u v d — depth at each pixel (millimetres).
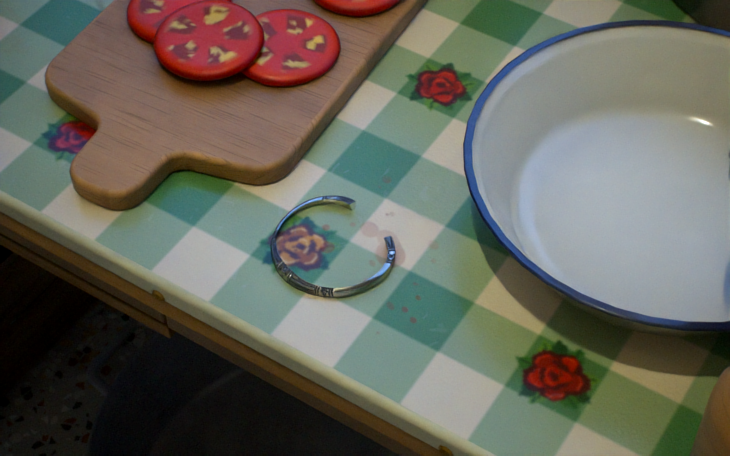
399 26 714
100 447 1314
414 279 612
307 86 677
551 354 584
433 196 646
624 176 651
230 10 694
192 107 667
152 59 690
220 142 651
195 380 1464
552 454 551
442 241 627
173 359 1417
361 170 657
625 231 628
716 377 576
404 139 671
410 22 730
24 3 741
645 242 624
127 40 700
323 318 597
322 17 712
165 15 705
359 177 654
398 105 687
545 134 663
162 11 707
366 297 605
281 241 627
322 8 717
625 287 606
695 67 666
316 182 652
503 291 607
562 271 612
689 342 589
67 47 696
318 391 596
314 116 663
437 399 569
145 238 628
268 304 602
